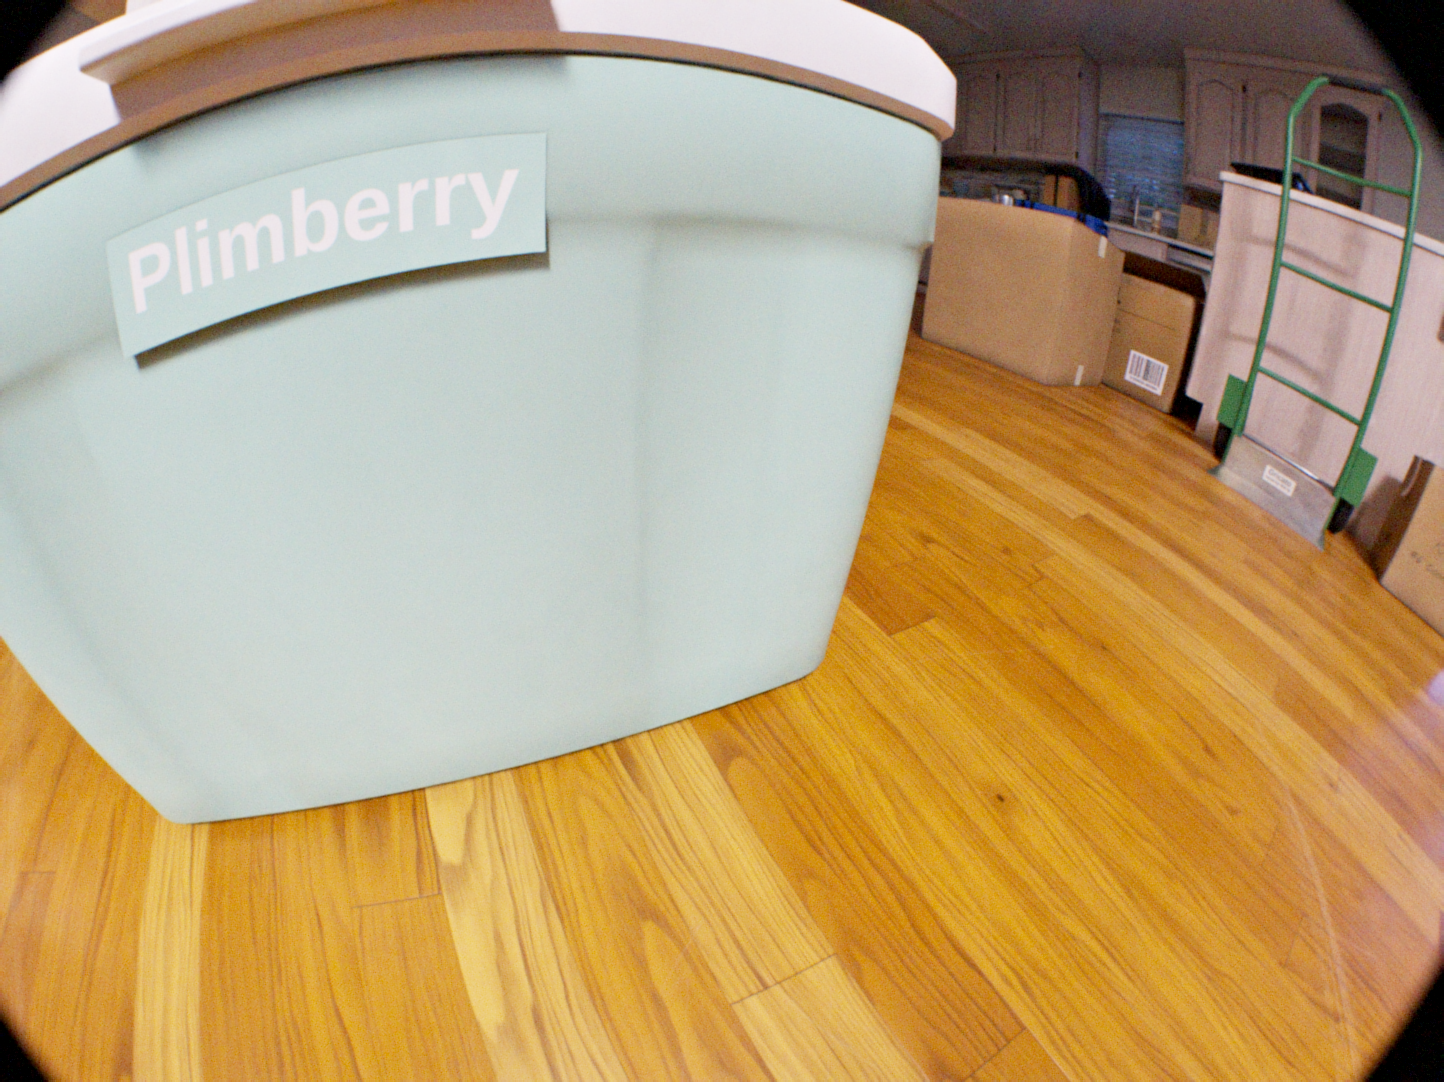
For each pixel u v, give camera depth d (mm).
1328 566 532
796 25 118
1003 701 337
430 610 198
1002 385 1191
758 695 346
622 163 135
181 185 71
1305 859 160
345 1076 112
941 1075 136
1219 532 599
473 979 174
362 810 241
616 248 154
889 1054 150
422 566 186
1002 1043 143
